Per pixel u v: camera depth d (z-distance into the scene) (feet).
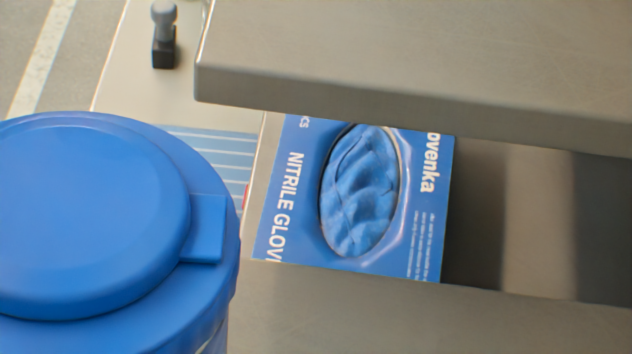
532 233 3.274
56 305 1.319
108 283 1.331
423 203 3.018
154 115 5.070
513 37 2.052
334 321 1.994
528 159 3.455
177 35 5.406
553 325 2.022
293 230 2.929
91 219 1.374
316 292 2.030
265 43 1.995
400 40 2.025
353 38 2.020
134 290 1.349
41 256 1.336
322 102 1.980
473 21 2.071
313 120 3.179
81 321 1.342
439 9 2.085
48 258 1.335
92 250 1.346
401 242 2.930
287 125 3.160
